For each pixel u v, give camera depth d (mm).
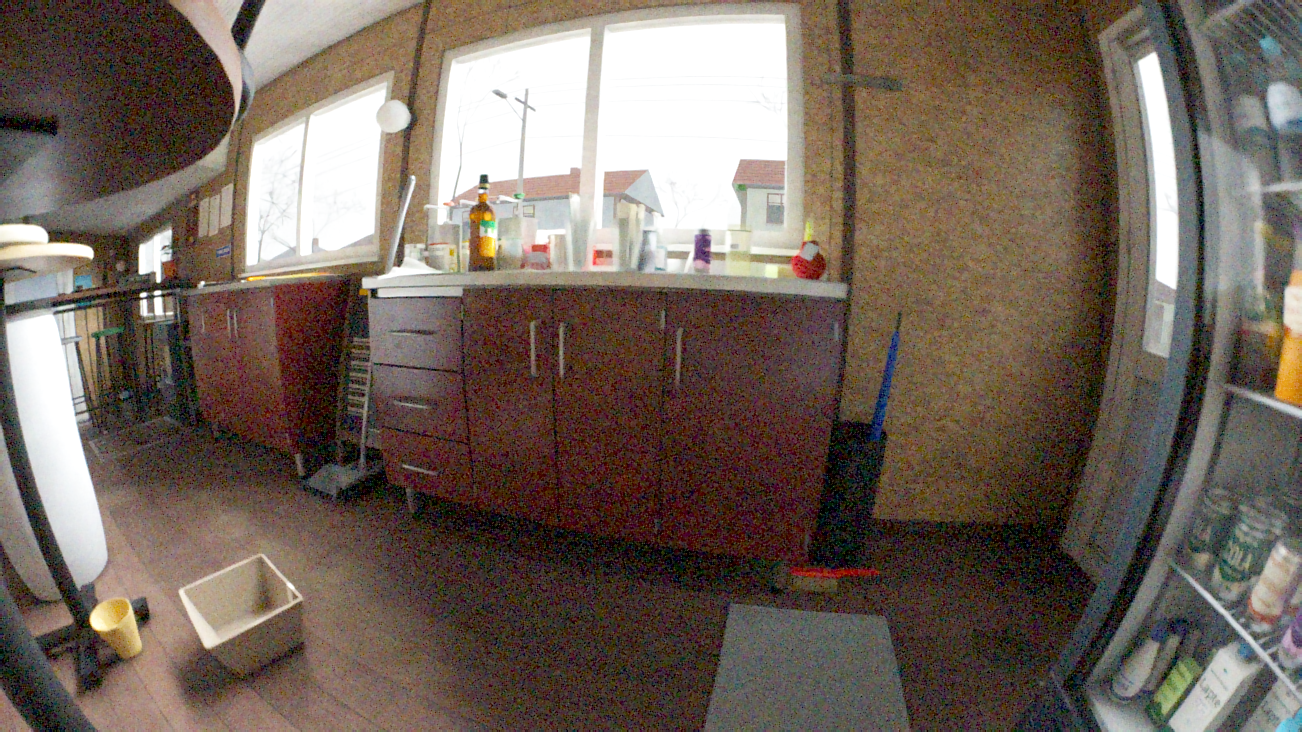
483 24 1472
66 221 1714
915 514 1491
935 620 1048
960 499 1438
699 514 1187
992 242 1241
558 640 1023
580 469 1243
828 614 1122
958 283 1302
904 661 915
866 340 1420
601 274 1089
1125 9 642
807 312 1018
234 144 1993
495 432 1288
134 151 181
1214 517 293
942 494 1452
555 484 1274
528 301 1176
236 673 617
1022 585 1124
